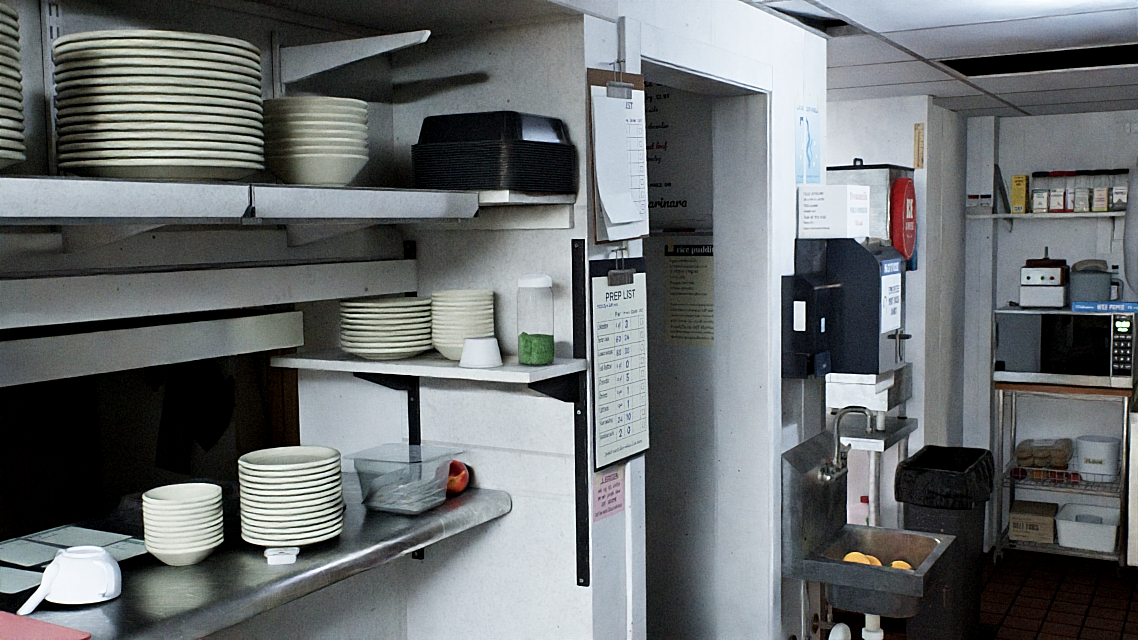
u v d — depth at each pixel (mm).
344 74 2152
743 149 2916
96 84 1388
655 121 3362
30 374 1634
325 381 2426
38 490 4517
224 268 1865
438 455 2290
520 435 2188
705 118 3282
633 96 2189
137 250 1737
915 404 4867
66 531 1949
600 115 2066
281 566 1727
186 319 1948
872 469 4424
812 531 3070
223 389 4265
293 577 1693
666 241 3384
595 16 2079
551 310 2131
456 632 2303
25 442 4447
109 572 1546
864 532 3287
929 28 3126
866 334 2999
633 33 2194
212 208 1413
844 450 3207
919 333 4835
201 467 4446
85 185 1252
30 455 4482
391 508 2077
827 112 4958
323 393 2431
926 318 4842
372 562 1841
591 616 2140
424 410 2299
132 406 4620
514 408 2190
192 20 1834
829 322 3038
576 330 2095
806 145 3145
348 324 2146
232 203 1437
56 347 1670
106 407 4701
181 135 1400
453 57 2197
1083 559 5752
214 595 1594
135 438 4626
